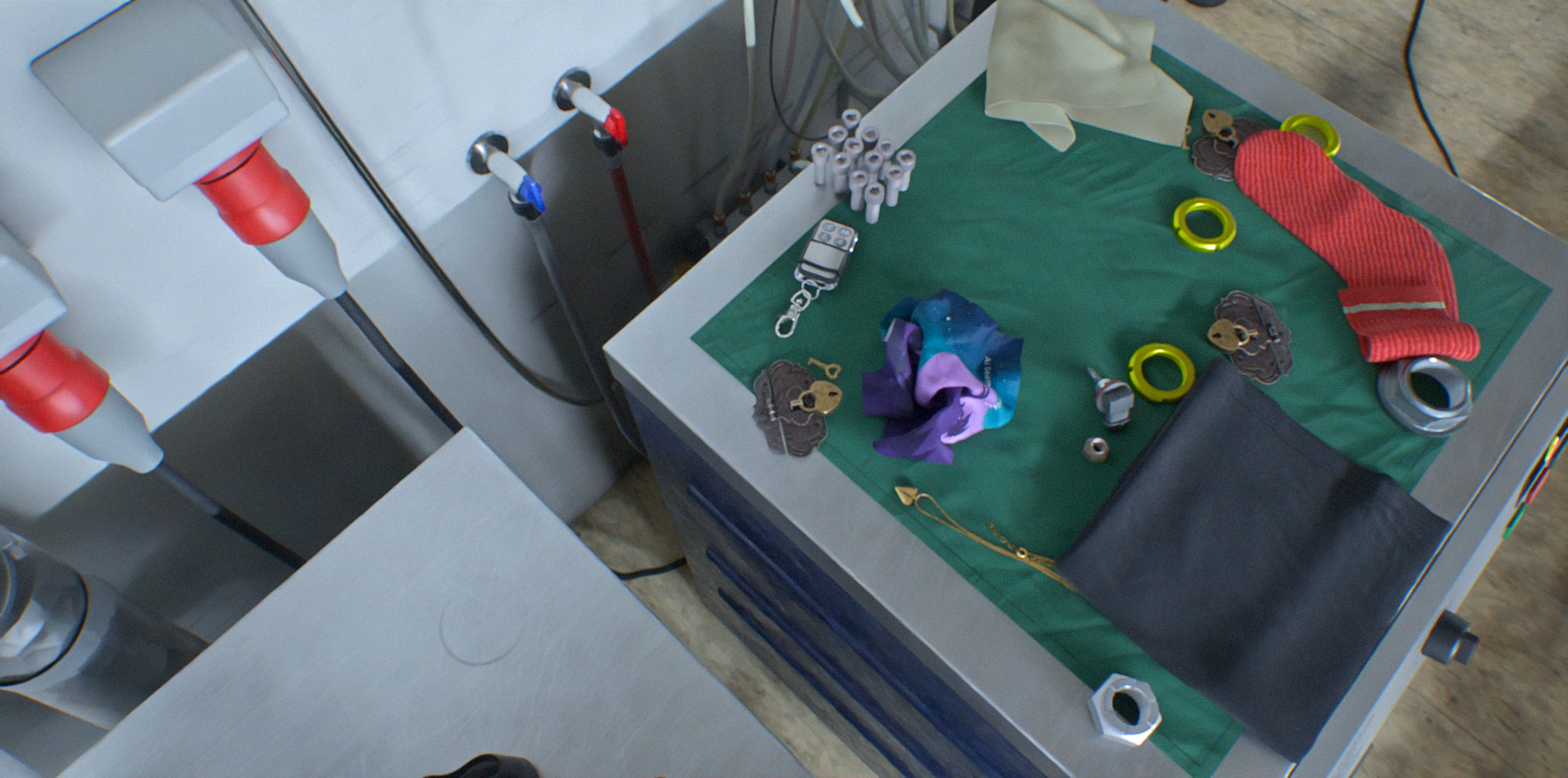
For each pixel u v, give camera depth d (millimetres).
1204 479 844
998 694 779
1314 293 933
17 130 704
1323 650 778
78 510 964
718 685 785
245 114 712
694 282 948
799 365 906
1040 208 979
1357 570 807
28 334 688
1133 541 819
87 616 806
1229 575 808
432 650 799
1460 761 1700
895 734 1203
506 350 1263
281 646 801
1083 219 973
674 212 1460
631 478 1943
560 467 1711
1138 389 884
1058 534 834
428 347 1219
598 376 1437
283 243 791
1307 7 2466
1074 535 833
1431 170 995
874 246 962
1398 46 2407
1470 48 2401
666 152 1344
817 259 938
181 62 679
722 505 1036
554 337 1427
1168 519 825
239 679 790
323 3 821
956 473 859
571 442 1682
